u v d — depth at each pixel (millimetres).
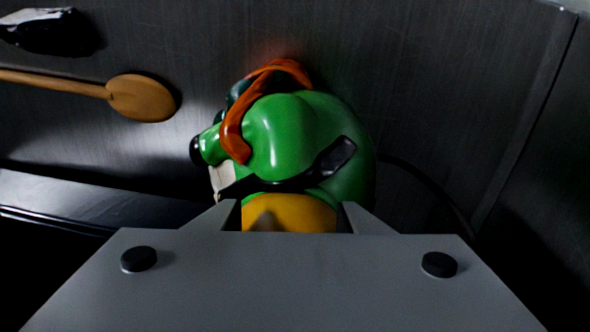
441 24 220
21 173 325
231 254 56
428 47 230
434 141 273
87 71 266
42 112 295
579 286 139
